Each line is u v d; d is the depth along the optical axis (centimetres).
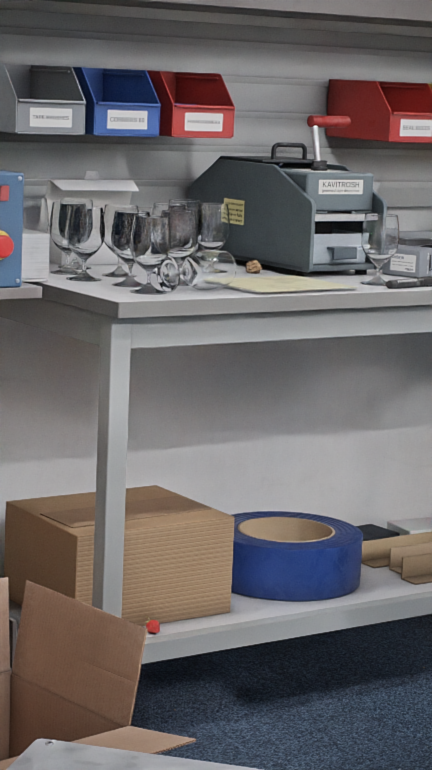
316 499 420.1
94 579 307.4
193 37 375.0
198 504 354.8
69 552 330.3
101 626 266.5
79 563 328.6
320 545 362.4
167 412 392.0
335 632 412.2
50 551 336.8
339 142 401.4
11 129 330.3
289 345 408.0
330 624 353.9
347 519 426.6
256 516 384.2
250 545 360.1
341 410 419.9
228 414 401.5
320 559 359.7
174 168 377.7
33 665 277.8
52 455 377.1
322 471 419.7
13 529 349.5
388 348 425.0
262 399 406.2
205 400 397.2
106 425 300.7
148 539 336.4
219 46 379.0
